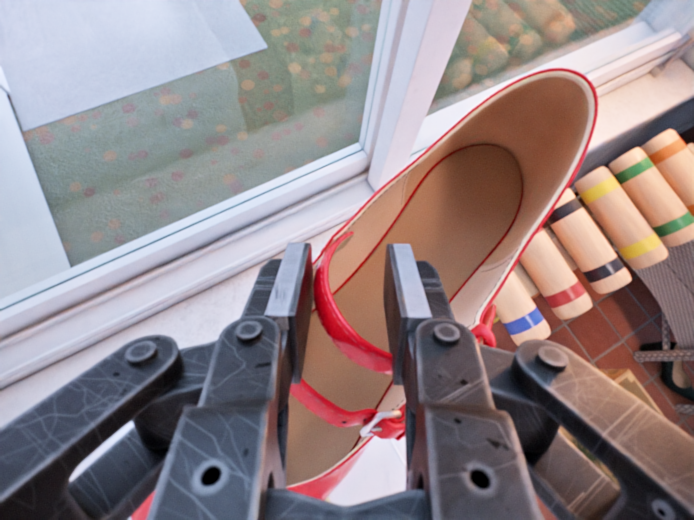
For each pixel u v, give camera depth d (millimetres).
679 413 1278
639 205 675
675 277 1074
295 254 101
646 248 617
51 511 51
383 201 147
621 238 637
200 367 70
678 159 675
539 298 1369
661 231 660
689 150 728
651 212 661
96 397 58
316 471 172
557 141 144
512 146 168
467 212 167
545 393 61
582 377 63
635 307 1390
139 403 60
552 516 1142
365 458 387
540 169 158
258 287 94
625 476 52
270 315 78
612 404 58
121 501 63
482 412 52
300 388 113
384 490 379
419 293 86
